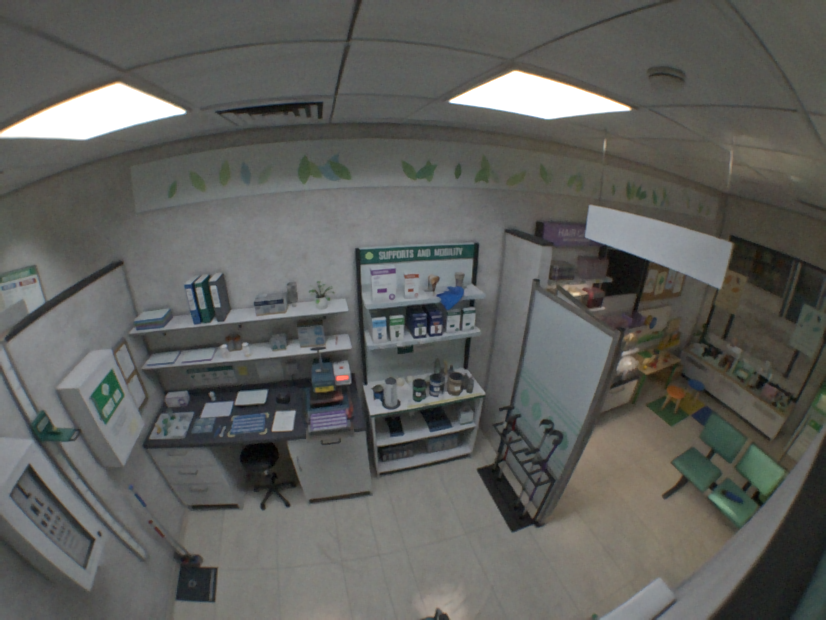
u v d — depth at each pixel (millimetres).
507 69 793
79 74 377
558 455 2027
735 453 1836
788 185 1200
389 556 2034
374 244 2306
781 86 320
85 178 1443
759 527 417
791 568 166
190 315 2073
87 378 1133
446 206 2335
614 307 3265
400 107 1483
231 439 1953
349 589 1759
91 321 1389
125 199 1626
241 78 795
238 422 2099
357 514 2380
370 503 2492
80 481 995
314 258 2223
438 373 2614
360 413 2310
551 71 791
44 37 186
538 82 866
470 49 684
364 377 2677
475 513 2401
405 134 2040
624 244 1479
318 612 1565
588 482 2590
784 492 444
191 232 1885
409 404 2473
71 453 1008
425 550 2089
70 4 161
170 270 1930
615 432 3166
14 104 308
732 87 458
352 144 1972
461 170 2244
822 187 832
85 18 215
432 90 1137
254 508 2308
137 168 1574
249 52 608
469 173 2269
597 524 2156
